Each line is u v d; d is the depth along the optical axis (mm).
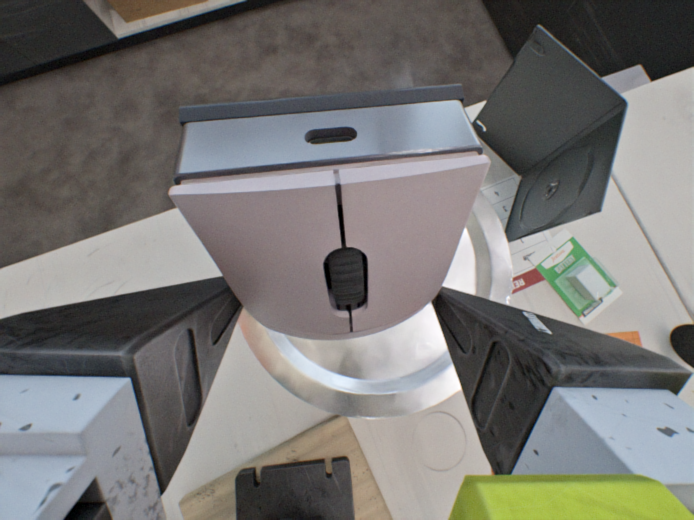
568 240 351
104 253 346
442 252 60
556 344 51
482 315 67
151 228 352
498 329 59
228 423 315
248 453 310
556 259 347
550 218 267
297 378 221
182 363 53
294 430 314
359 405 218
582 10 1059
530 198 322
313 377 222
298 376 221
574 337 56
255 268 53
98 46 1341
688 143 377
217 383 322
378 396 219
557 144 295
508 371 55
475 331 68
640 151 375
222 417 316
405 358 236
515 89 291
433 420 317
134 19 1347
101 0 1322
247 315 230
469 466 309
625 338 331
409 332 240
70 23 1222
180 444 53
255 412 317
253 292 61
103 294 338
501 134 345
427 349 237
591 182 229
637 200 363
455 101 50
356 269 52
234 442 312
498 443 56
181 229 352
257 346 226
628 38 957
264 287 58
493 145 368
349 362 236
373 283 59
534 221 294
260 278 56
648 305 341
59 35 1247
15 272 342
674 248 353
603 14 1000
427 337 239
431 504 303
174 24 1428
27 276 341
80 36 1279
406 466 309
